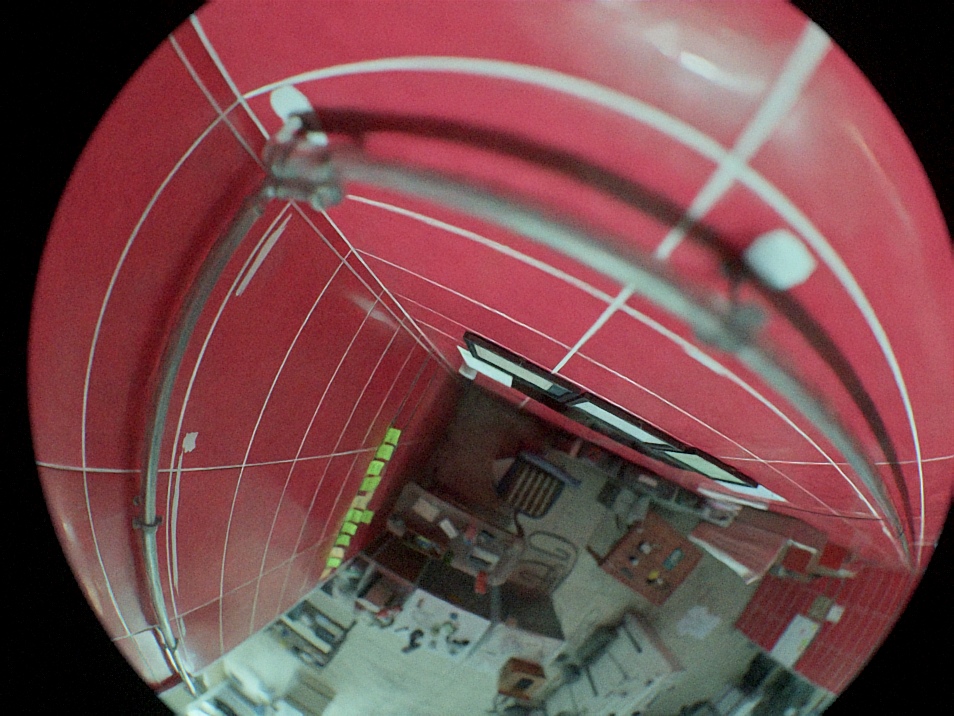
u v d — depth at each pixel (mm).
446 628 1570
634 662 1623
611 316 323
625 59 72
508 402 2162
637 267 144
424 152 202
